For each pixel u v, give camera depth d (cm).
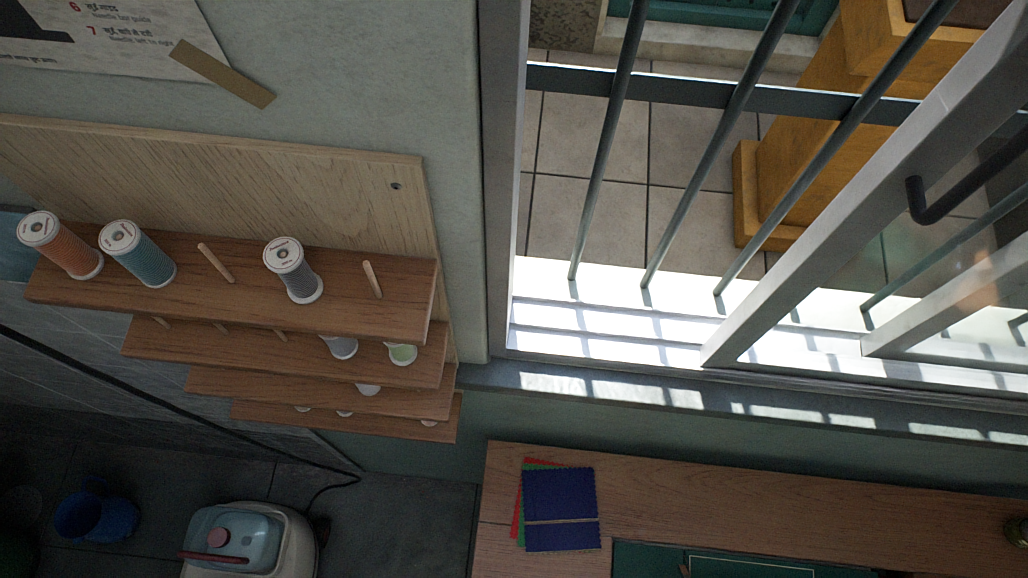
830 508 101.8
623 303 77.9
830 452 96.0
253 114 35.8
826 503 102.1
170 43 31.1
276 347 58.8
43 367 97.4
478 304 57.8
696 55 254.2
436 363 58.6
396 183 39.2
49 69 34.2
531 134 243.1
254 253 48.1
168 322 59.5
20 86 35.8
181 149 38.4
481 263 50.6
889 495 102.8
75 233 48.4
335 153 37.6
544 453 104.2
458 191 40.9
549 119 245.9
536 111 247.4
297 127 36.5
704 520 100.7
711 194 234.2
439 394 70.7
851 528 100.7
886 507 102.1
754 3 245.7
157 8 29.1
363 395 70.5
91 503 164.4
